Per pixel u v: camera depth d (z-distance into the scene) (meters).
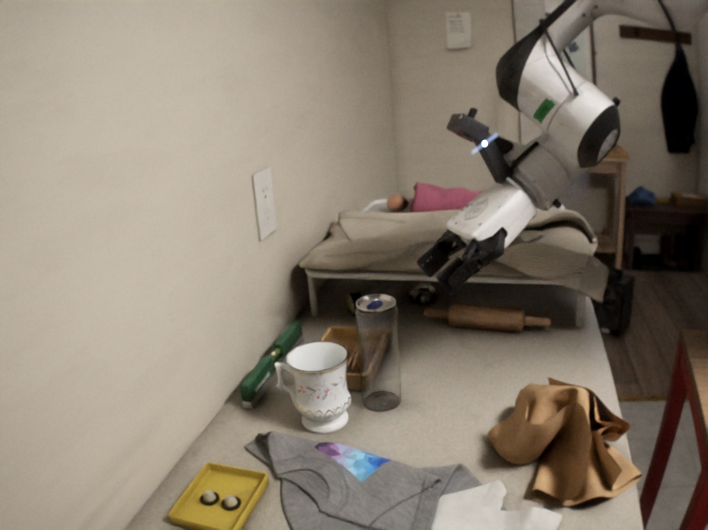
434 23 1.844
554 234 1.129
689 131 3.358
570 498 0.563
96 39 0.513
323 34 1.229
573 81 0.631
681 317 2.867
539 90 0.647
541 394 0.661
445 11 1.817
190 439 0.742
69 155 0.499
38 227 0.463
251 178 0.917
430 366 0.904
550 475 0.604
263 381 0.859
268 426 0.777
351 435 0.746
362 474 0.641
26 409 0.445
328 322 1.091
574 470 0.593
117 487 0.575
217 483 0.656
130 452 0.606
